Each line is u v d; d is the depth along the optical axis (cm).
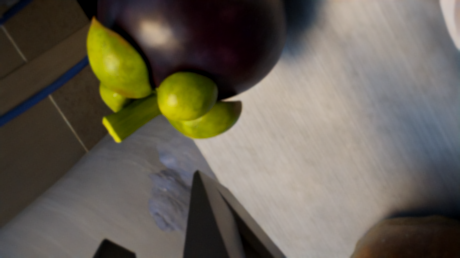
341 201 28.0
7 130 144.4
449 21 15.5
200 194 16.3
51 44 152.4
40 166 147.6
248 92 27.8
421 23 21.1
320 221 29.6
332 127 26.0
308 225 30.3
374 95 23.8
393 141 24.5
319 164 27.6
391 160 25.0
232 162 31.2
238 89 22.2
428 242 23.1
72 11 156.4
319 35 23.8
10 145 144.3
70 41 154.9
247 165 30.6
